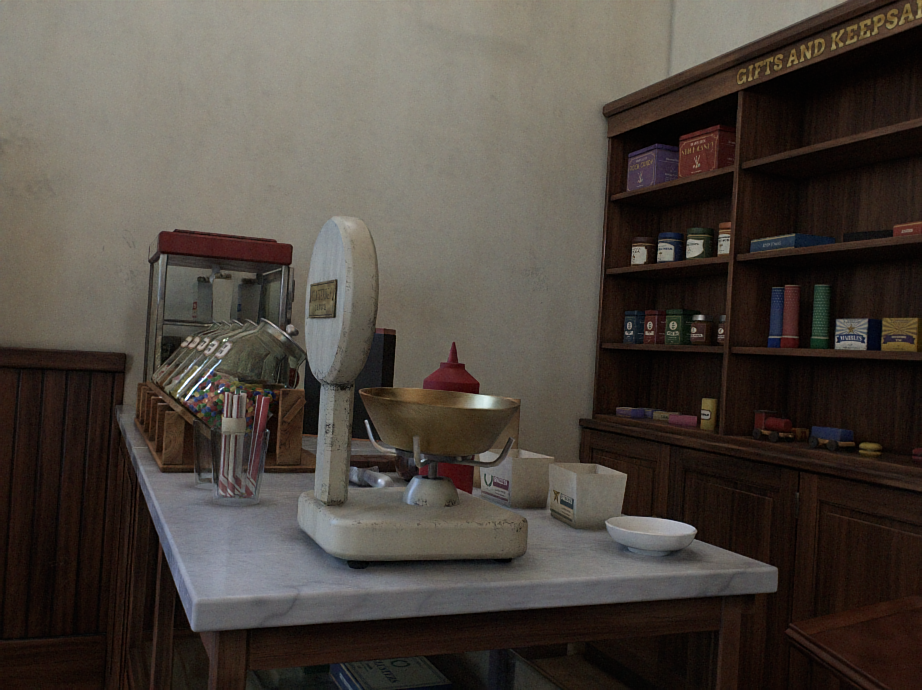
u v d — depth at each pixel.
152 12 2.734
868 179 2.534
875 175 2.512
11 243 2.588
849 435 2.347
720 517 2.598
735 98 2.971
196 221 2.794
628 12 3.425
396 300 3.063
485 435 0.950
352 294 0.894
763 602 2.417
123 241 2.710
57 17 2.629
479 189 3.183
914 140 2.243
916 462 2.184
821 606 2.230
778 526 2.380
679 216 3.338
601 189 3.387
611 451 3.148
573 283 3.343
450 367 1.238
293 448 1.530
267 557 0.924
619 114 3.298
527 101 3.256
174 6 2.760
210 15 2.803
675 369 3.304
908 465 2.097
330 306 0.936
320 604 0.807
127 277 2.715
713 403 2.875
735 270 2.684
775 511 2.404
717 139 2.863
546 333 3.300
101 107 2.680
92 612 2.684
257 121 2.866
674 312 3.048
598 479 1.179
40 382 2.620
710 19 3.286
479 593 0.870
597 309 3.387
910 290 2.382
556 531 1.153
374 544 0.896
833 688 2.180
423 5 3.089
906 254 2.316
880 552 2.078
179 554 0.915
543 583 0.899
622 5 3.414
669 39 3.503
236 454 1.212
